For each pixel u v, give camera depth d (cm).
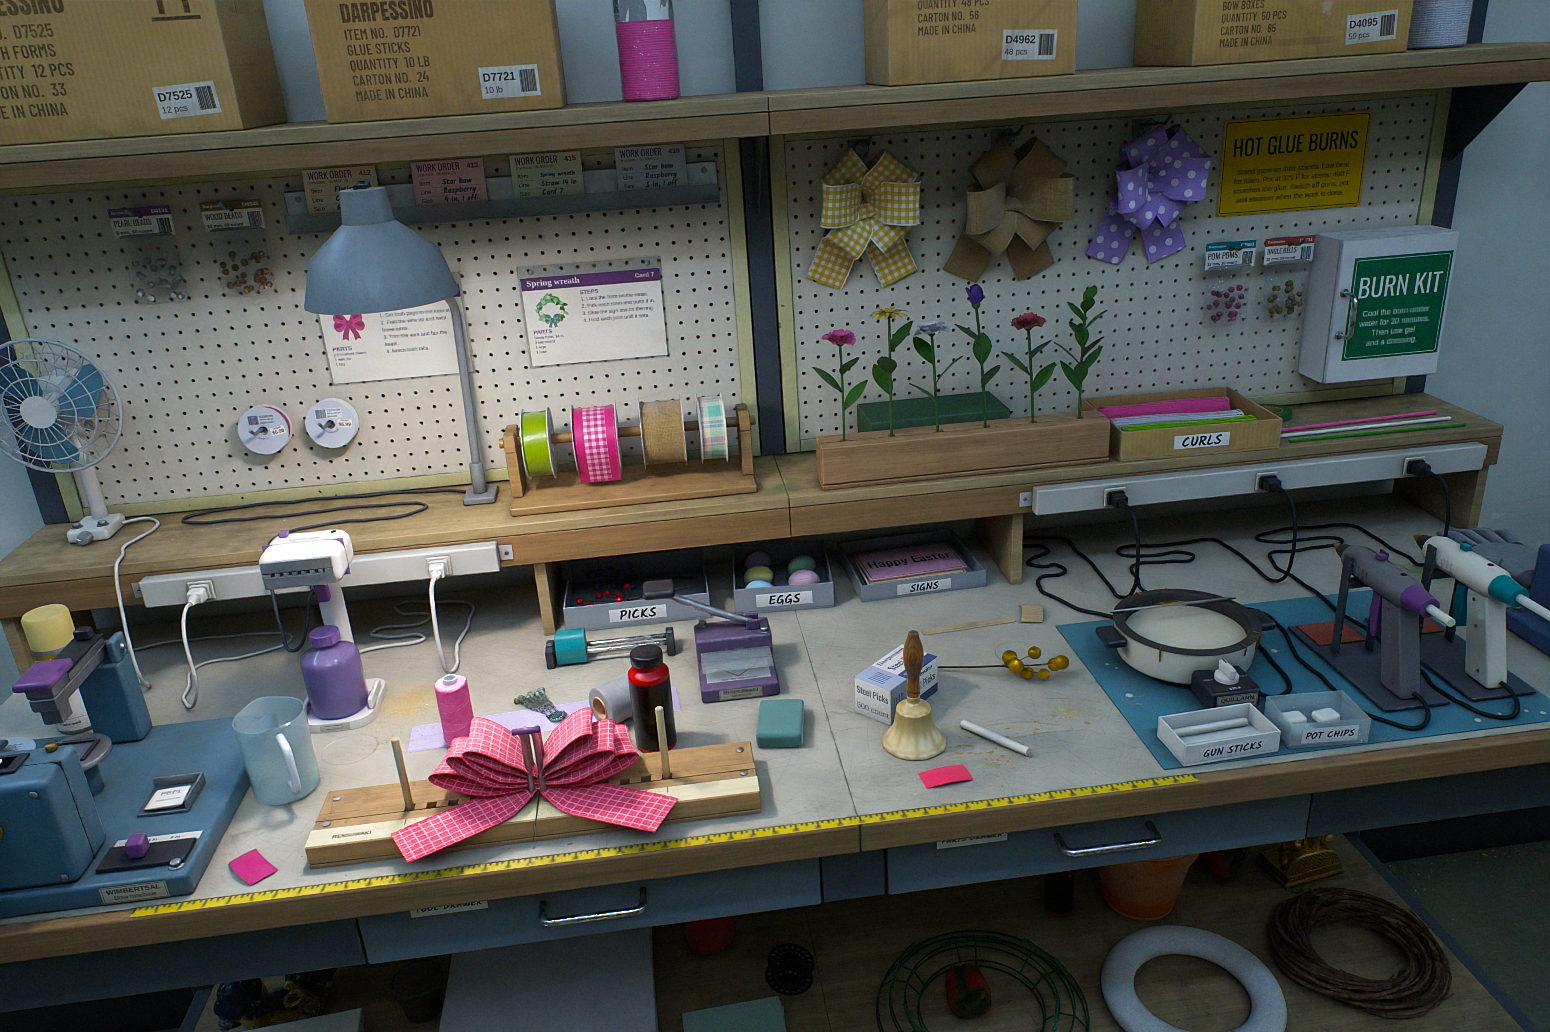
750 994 199.7
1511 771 146.2
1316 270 187.2
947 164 175.5
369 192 120.7
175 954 131.4
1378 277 182.0
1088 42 175.2
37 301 166.6
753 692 155.6
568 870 126.5
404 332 174.6
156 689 168.2
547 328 177.1
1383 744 137.6
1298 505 206.9
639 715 142.6
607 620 177.0
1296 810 143.8
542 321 176.6
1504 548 174.7
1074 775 135.5
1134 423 184.3
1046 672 153.0
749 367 183.3
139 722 148.8
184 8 136.8
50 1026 219.3
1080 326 175.8
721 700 155.4
